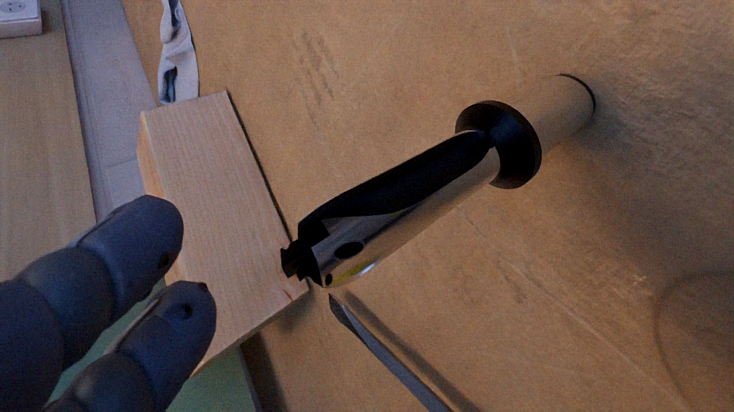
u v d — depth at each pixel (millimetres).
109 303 51
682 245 123
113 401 54
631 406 138
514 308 172
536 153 102
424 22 200
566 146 149
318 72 281
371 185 84
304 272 64
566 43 146
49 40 745
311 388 324
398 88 218
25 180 523
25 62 685
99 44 804
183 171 339
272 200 348
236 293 288
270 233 326
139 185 583
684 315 124
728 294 116
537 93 126
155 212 63
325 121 278
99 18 871
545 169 156
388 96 225
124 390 55
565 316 154
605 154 139
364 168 247
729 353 117
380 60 228
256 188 350
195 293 72
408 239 78
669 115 124
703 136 118
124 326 372
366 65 238
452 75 189
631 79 131
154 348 62
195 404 343
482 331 186
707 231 118
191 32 510
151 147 345
